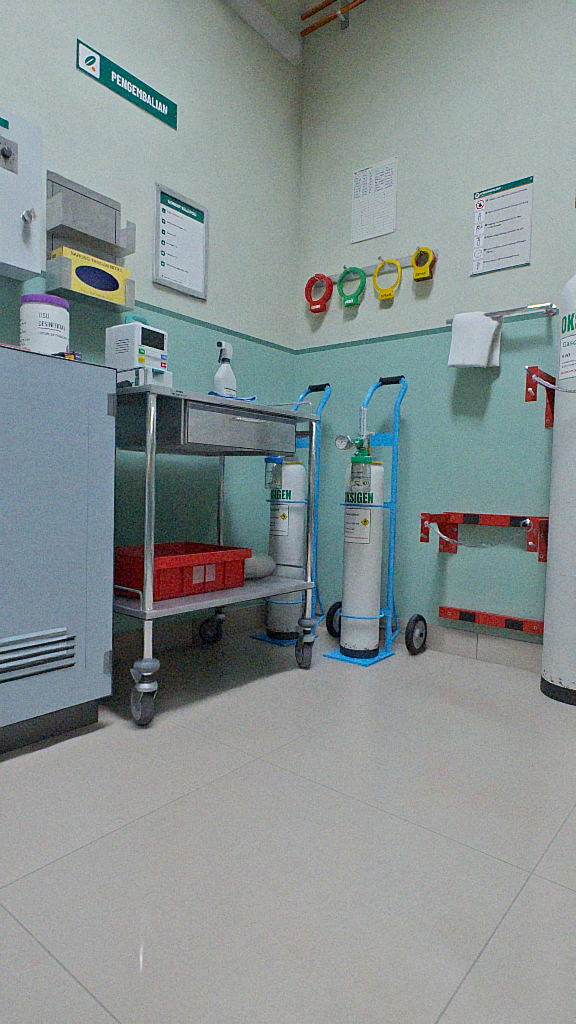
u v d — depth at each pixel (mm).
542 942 820
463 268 2200
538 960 788
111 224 1935
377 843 1038
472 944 812
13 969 750
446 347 2248
